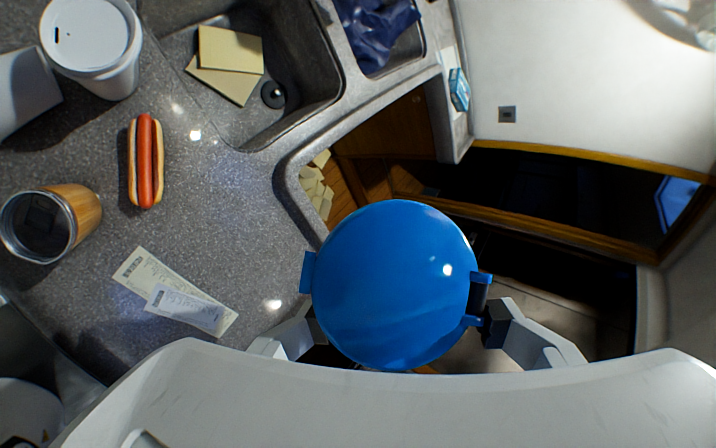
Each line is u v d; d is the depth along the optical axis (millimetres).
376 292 75
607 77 409
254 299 434
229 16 330
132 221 243
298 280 505
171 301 312
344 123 421
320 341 100
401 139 1025
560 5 359
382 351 77
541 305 887
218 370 59
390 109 924
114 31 96
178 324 330
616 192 1386
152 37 182
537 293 934
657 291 566
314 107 433
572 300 814
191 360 64
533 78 616
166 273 297
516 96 722
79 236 144
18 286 138
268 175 377
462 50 712
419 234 78
